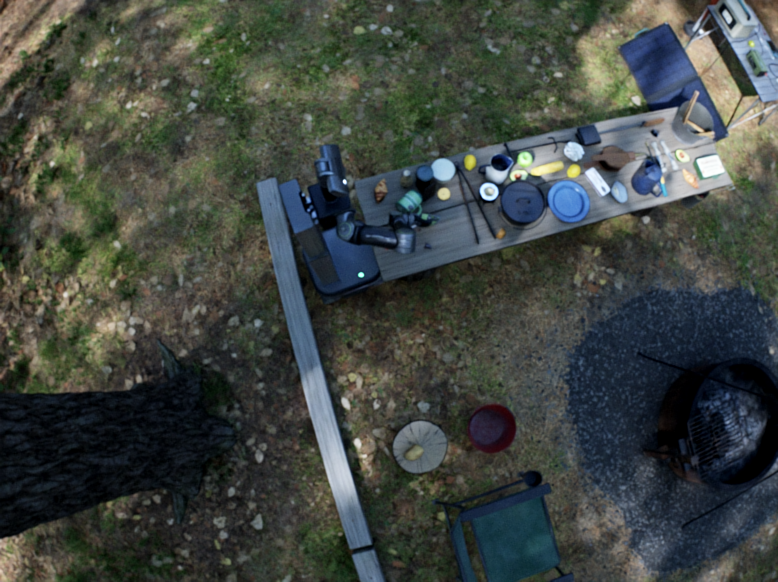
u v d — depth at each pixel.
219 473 3.224
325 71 3.788
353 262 3.250
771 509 3.106
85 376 3.327
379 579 3.016
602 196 2.759
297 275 3.402
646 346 3.371
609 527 3.140
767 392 2.986
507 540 2.787
